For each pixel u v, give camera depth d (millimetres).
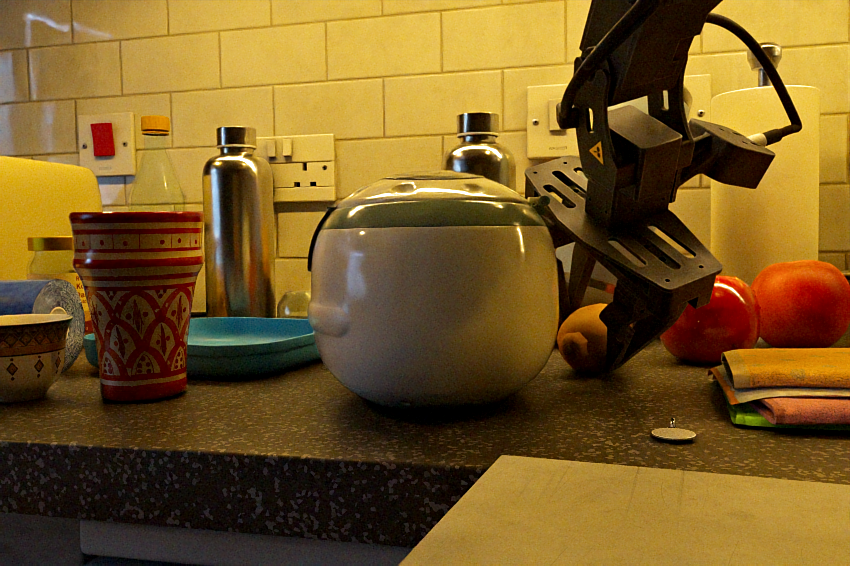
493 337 387
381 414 429
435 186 413
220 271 790
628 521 236
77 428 409
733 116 752
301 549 381
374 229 394
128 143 1047
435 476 332
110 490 374
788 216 735
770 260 739
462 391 401
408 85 954
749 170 486
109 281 455
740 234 752
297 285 1005
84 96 1070
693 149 439
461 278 382
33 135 1094
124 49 1051
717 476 279
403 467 336
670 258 451
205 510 361
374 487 340
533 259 402
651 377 528
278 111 999
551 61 909
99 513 376
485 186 421
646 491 263
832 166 840
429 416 423
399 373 391
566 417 415
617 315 473
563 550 215
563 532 228
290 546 382
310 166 982
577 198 503
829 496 256
